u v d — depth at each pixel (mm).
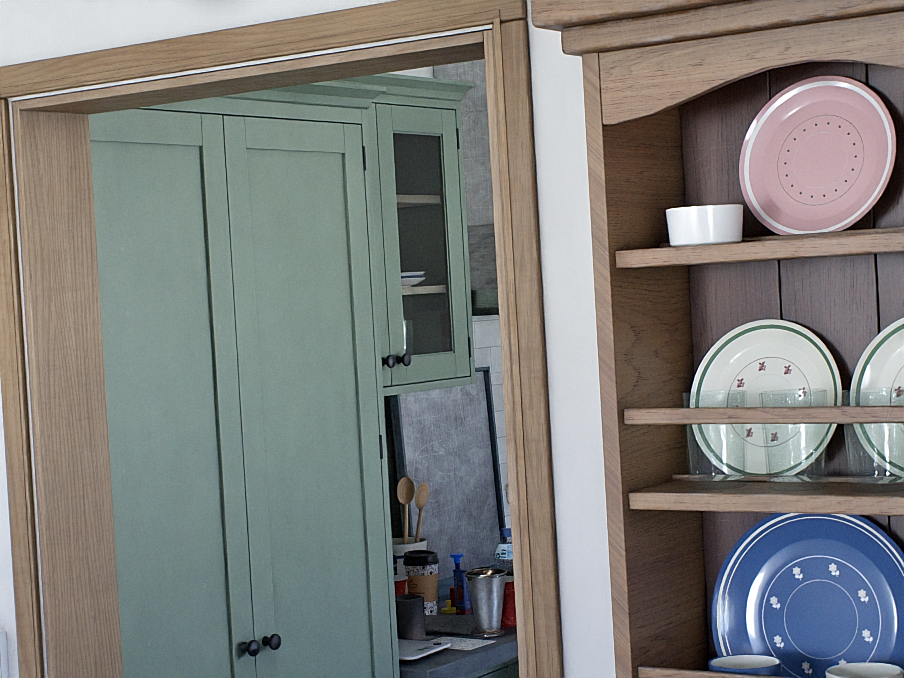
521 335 2356
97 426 2986
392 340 4290
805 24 1899
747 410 1972
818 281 2105
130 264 3248
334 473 3706
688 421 2013
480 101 4924
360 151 3798
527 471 2362
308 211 3663
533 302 2343
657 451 2122
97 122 3181
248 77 2614
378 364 3824
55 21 2813
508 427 2389
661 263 2021
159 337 3302
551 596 2352
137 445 3248
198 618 3363
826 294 2101
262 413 3529
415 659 3909
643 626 2082
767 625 2142
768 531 2142
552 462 2354
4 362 2901
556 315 2339
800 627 2119
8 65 2862
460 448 4967
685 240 2023
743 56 1939
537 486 2355
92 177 2995
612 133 2059
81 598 2946
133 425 3241
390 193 4302
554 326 2341
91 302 2984
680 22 1957
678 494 2025
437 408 4895
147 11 2706
